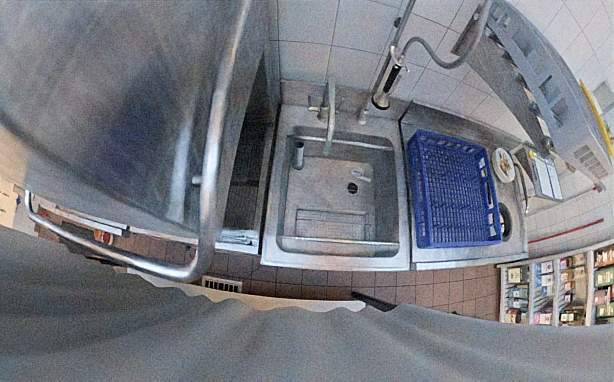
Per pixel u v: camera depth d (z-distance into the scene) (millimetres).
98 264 565
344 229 1094
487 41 402
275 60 757
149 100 144
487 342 244
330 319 571
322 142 1070
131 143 131
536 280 1095
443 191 890
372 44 648
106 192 108
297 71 808
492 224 812
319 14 561
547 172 883
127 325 246
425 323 465
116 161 116
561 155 217
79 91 68
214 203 256
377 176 1150
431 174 905
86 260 553
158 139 168
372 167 1215
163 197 187
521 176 952
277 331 398
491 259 779
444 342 272
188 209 244
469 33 475
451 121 915
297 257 786
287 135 939
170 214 202
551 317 809
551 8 202
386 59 645
